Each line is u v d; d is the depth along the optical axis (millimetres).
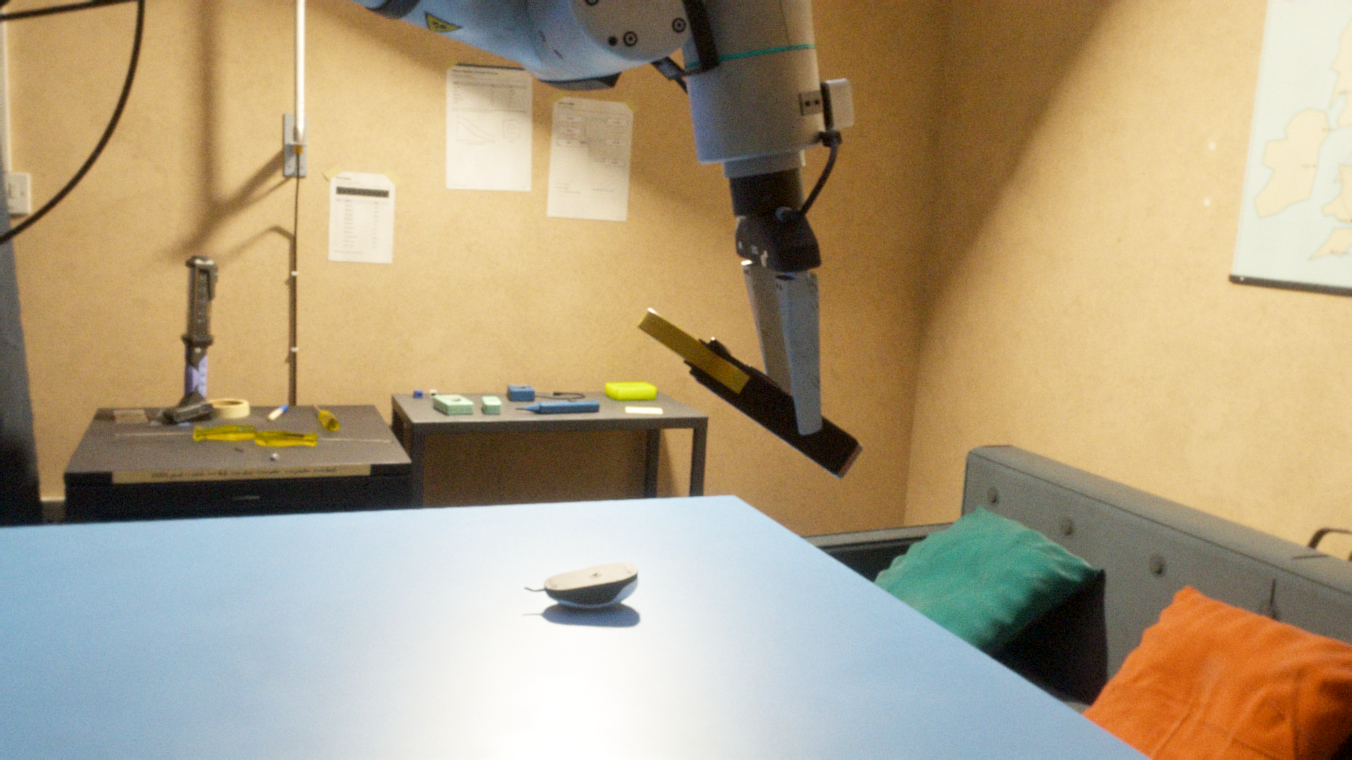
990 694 1178
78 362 2592
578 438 3042
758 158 849
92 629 1219
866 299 3279
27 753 956
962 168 3170
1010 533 2506
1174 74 2461
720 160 845
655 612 1360
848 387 3305
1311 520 2156
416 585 1407
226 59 2597
